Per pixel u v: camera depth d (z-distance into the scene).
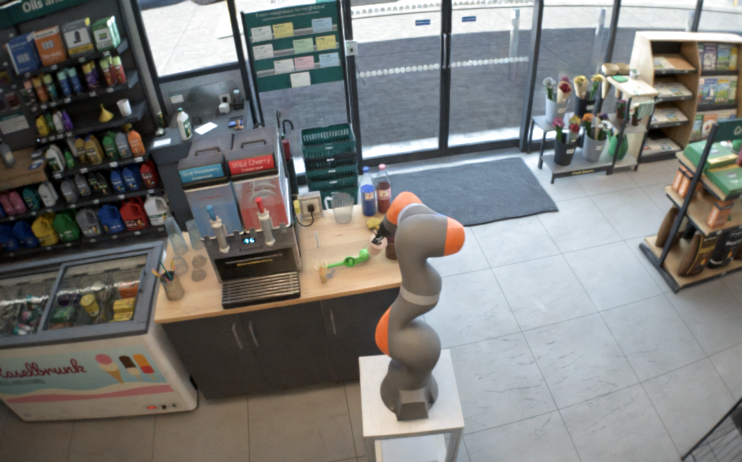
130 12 3.149
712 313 2.910
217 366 2.441
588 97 4.215
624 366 2.704
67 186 3.498
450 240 1.449
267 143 1.994
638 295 3.125
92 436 2.531
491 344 2.947
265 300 2.147
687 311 2.958
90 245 3.875
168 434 2.563
